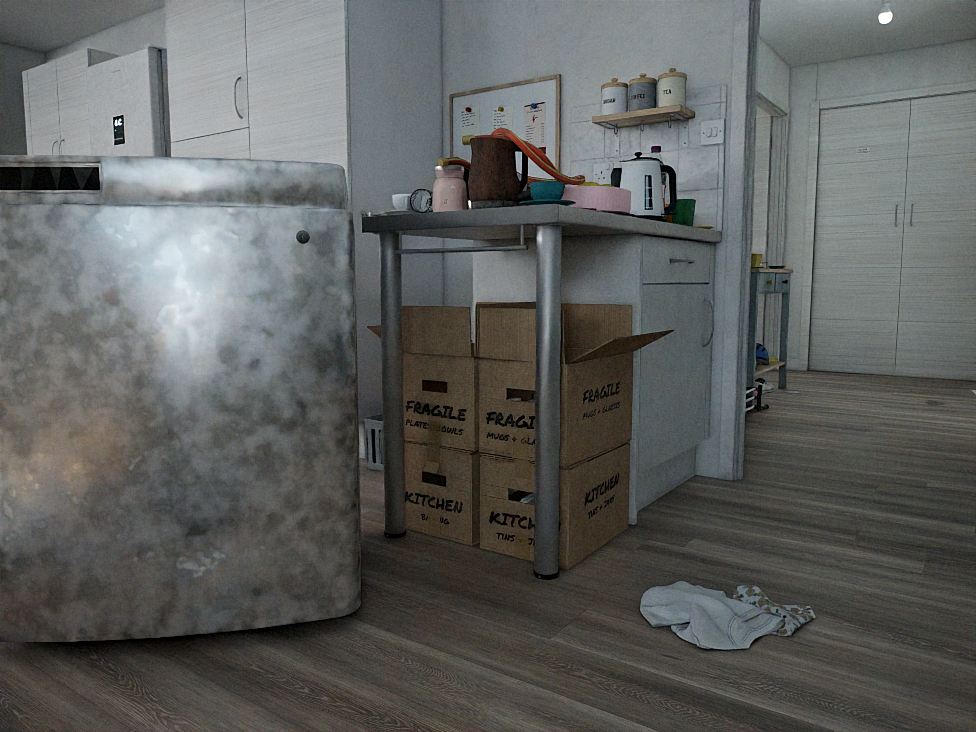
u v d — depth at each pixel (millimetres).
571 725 1218
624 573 1849
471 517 2033
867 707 1265
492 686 1336
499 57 3110
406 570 1871
